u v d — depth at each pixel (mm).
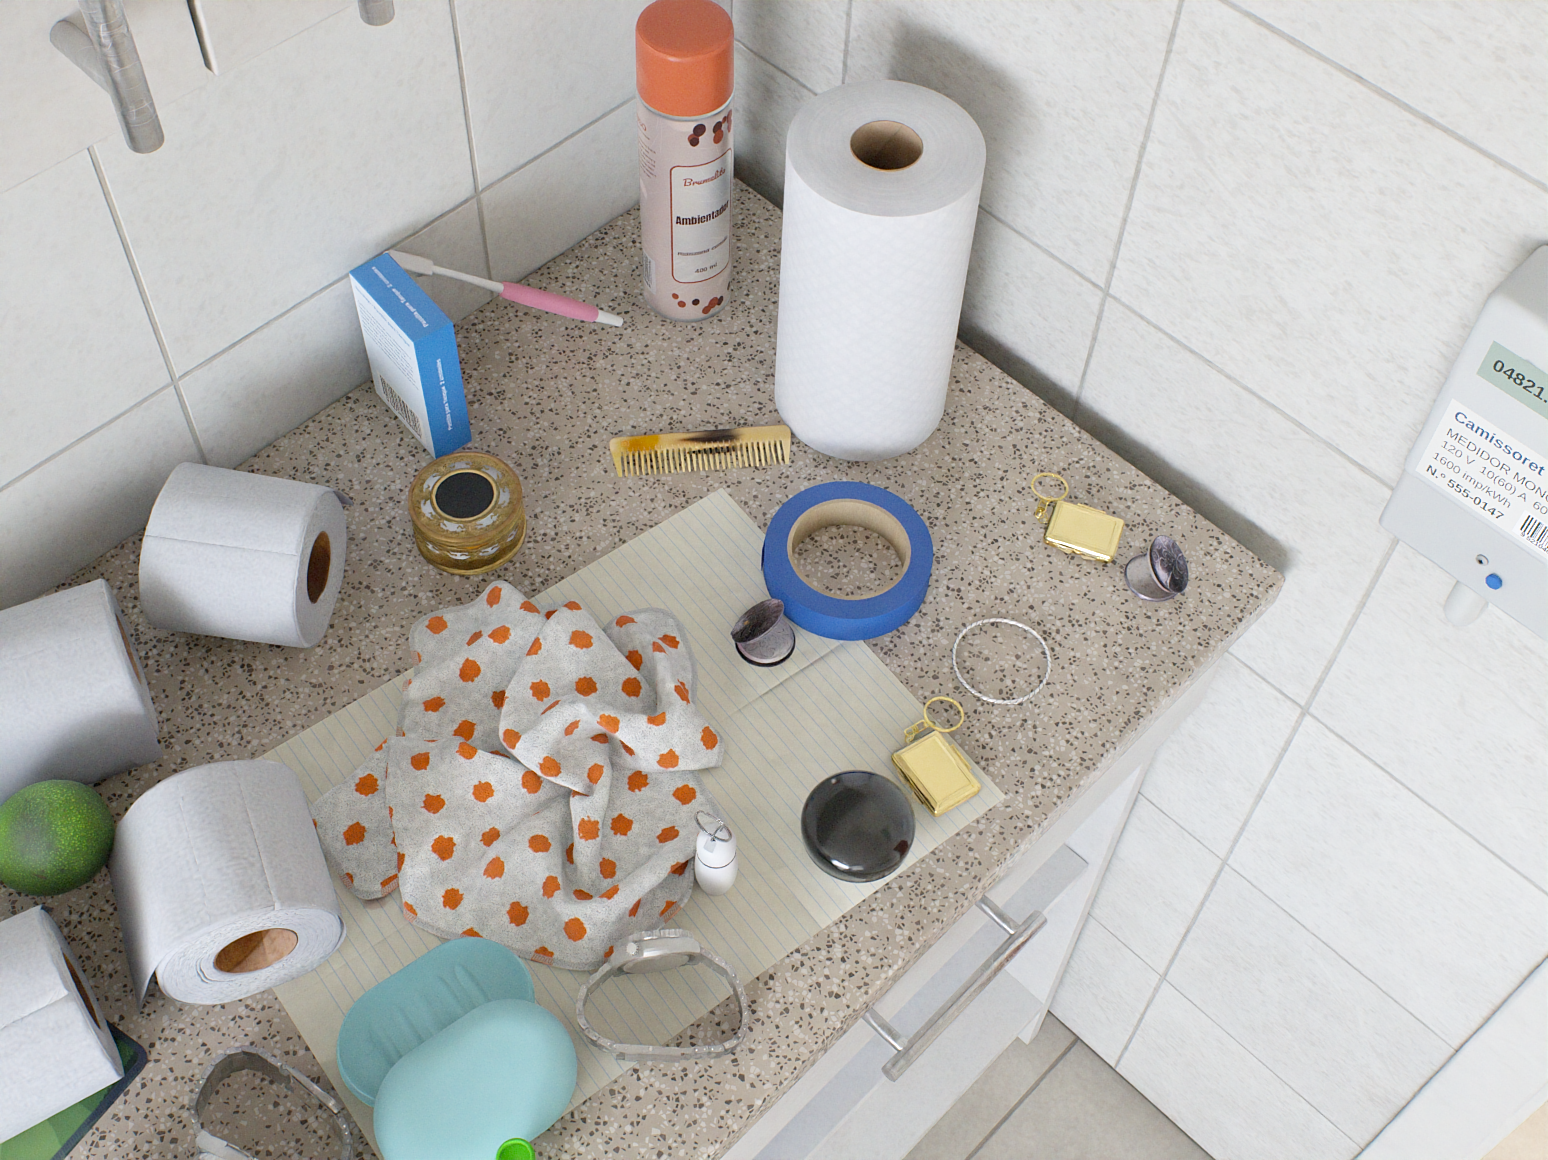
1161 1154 1878
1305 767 1360
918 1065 1802
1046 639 1166
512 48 1177
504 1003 964
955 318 1179
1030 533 1215
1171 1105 1879
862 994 1020
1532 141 908
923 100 1120
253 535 1076
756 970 1025
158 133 563
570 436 1248
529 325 1307
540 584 1175
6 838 970
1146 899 1660
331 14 644
